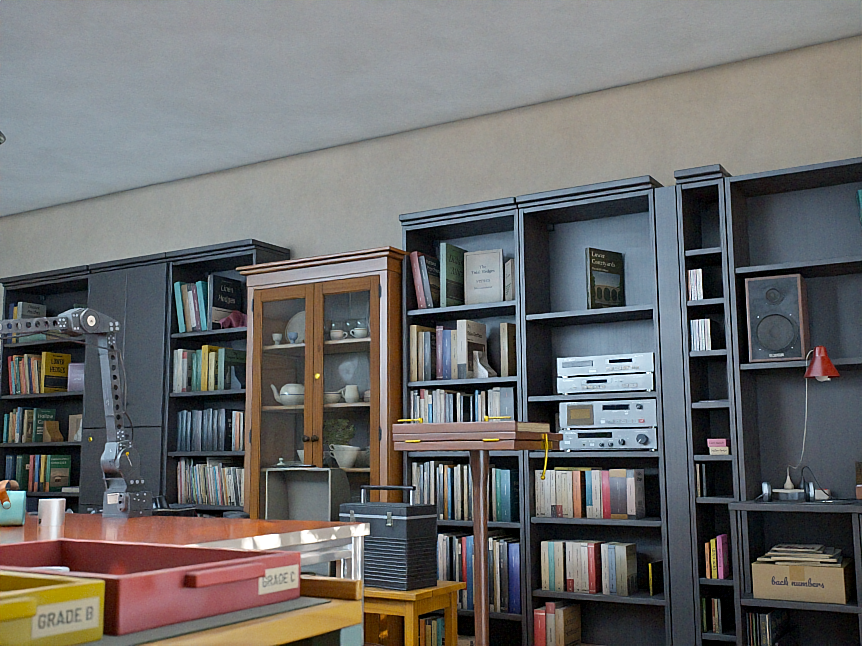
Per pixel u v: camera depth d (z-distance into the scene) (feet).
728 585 11.653
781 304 11.784
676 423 12.190
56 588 2.572
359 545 7.468
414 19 11.940
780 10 11.780
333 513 12.055
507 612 13.182
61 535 6.553
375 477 14.046
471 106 14.933
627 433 12.527
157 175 18.471
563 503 13.012
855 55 12.504
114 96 14.417
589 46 12.770
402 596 10.821
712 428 12.814
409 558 11.064
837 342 12.135
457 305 14.515
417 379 14.364
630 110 14.037
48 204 20.530
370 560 11.383
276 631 3.035
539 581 13.189
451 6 11.602
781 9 11.754
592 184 13.028
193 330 16.848
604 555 12.615
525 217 13.712
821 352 11.078
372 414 14.199
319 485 12.627
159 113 15.142
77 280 18.597
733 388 11.860
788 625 11.826
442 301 14.256
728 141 13.237
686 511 12.000
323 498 12.608
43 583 2.792
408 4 11.543
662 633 12.850
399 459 14.261
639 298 13.543
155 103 14.713
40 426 18.848
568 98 14.581
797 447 12.239
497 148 15.126
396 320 14.483
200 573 2.969
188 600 2.980
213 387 16.469
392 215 16.027
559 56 13.083
